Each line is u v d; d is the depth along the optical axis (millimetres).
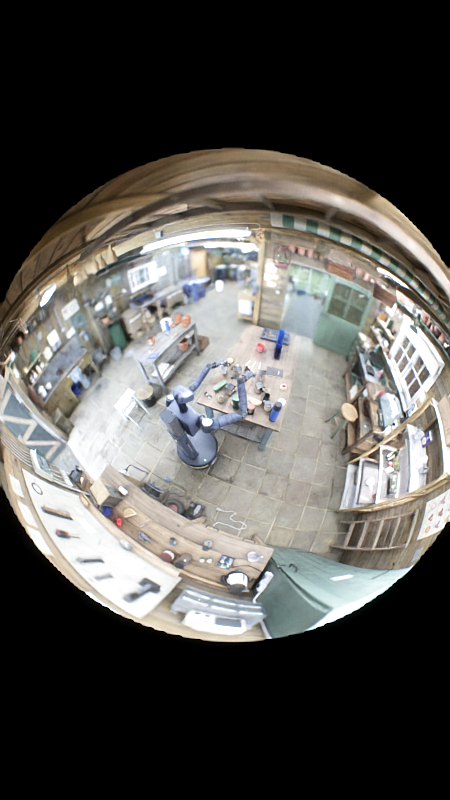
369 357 2282
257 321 4046
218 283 5951
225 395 1829
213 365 1814
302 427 2471
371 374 2015
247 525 1604
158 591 254
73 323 2037
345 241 475
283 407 1743
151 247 1143
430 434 652
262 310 3832
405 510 590
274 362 2174
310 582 316
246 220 779
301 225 519
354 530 1264
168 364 2818
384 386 1909
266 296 3488
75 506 561
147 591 208
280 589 355
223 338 3866
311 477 1973
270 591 393
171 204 229
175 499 1784
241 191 174
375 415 1551
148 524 911
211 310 4908
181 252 4036
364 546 814
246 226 834
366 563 499
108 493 825
